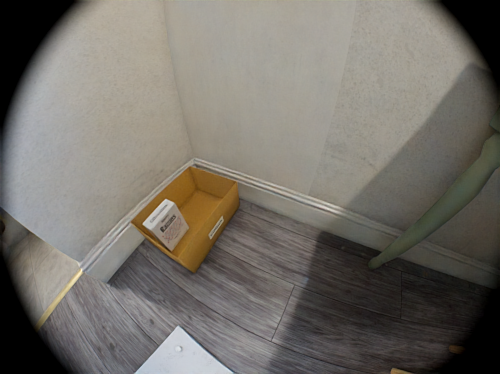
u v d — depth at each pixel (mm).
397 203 395
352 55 236
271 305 423
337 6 181
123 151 400
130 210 484
